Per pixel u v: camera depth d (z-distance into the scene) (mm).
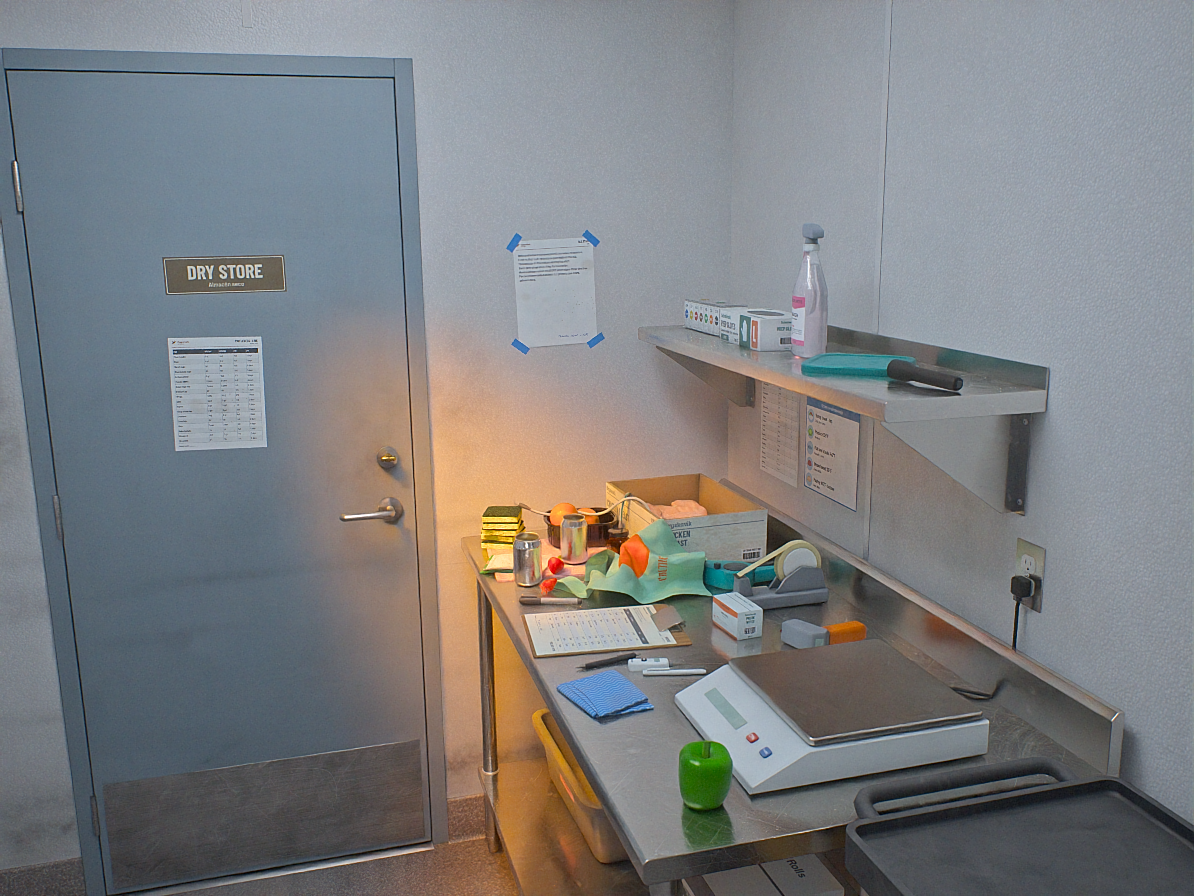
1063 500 1713
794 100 2503
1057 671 1756
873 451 2269
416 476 2795
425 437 2781
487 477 2857
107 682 2682
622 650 2072
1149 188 1499
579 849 2560
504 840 2602
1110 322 1588
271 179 2555
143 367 2559
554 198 2758
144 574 2655
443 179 2671
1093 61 1584
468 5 2606
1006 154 1788
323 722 2860
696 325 2670
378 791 2942
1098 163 1589
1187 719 1500
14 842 2703
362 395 2716
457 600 2903
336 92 2556
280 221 2579
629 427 2942
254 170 2540
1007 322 1816
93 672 2668
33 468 2534
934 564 2078
